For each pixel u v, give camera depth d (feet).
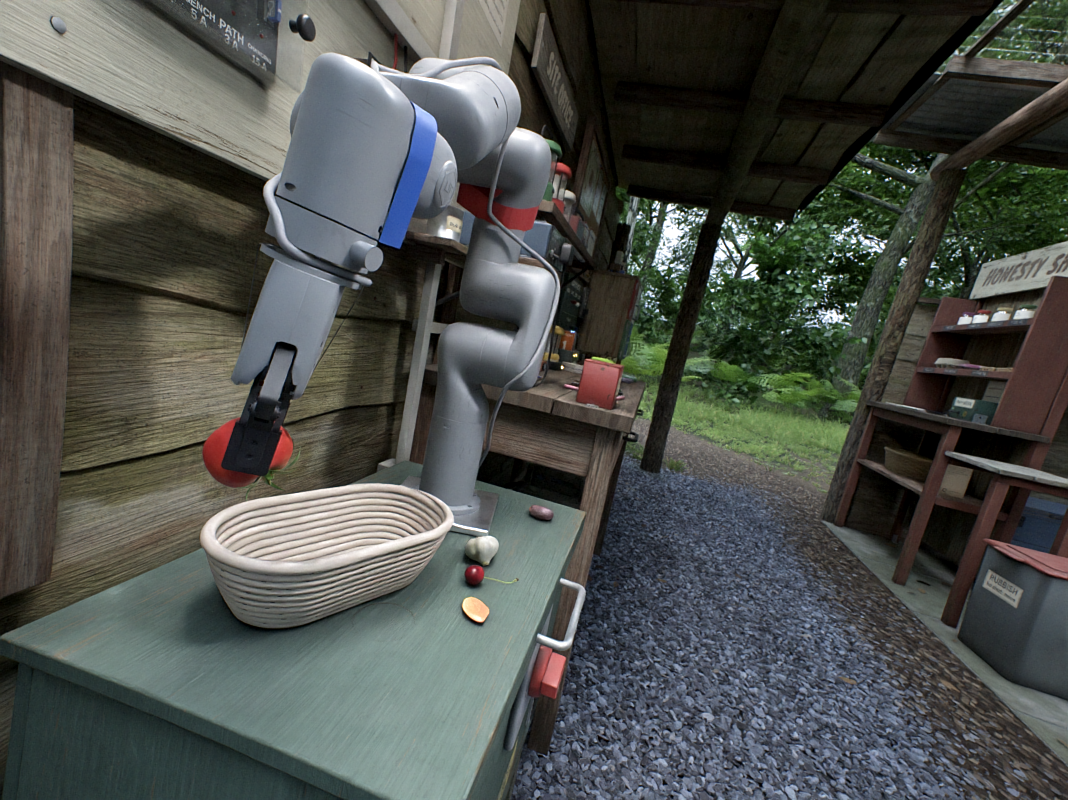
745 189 11.587
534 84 5.100
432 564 2.213
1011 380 8.216
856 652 6.359
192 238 1.954
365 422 3.461
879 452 11.555
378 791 1.196
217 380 2.207
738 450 18.917
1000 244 42.168
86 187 1.614
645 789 3.789
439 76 2.005
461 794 1.224
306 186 1.157
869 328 37.913
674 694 4.871
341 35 2.256
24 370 1.493
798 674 5.695
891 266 37.106
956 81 9.281
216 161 2.005
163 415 2.004
